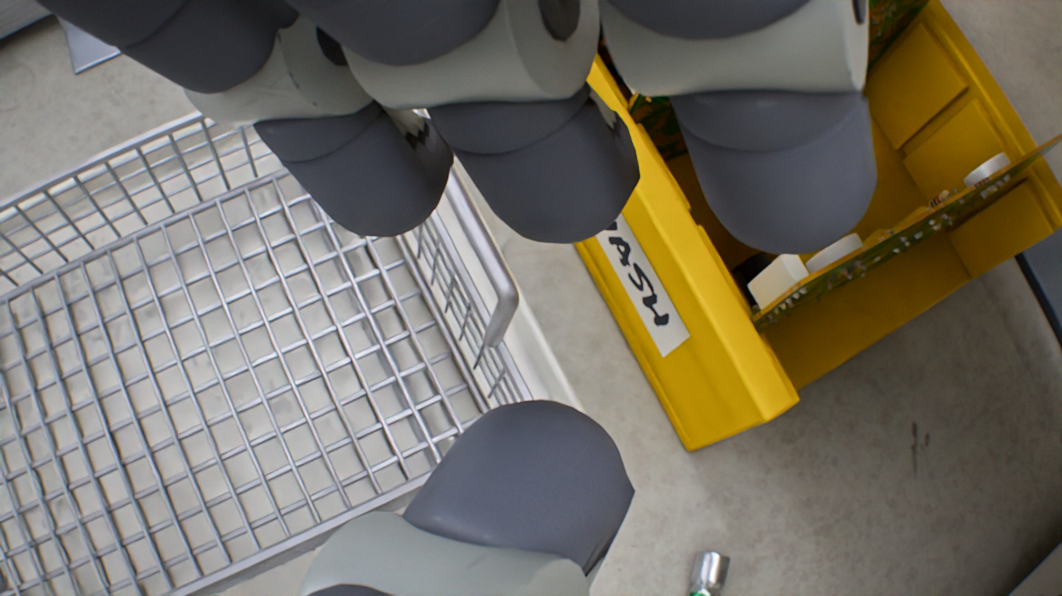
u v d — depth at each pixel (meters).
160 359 0.289
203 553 0.271
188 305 0.298
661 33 0.064
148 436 0.280
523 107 0.085
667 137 0.321
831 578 0.311
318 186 0.109
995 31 0.389
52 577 0.248
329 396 0.297
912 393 0.344
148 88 0.327
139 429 0.269
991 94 0.312
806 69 0.065
